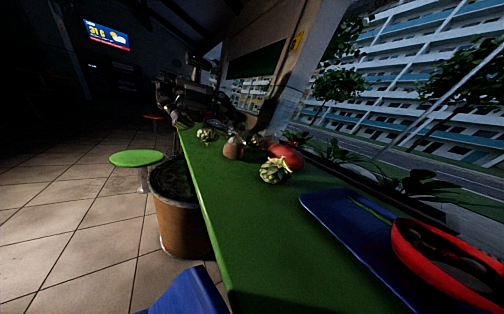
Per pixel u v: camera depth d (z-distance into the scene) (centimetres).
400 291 20.9
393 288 19.8
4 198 78.7
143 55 553.6
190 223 46.7
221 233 24.2
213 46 414.0
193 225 47.8
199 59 90.6
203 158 52.0
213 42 412.0
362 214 38.2
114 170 122.9
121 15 468.0
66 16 424.8
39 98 298.8
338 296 19.0
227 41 327.4
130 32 500.5
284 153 55.3
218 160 53.1
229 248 22.0
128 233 75.0
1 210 72.4
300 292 18.5
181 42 577.9
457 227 80.8
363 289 20.5
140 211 89.3
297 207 35.8
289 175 39.9
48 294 49.5
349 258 24.9
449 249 27.3
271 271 20.1
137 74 534.3
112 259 62.9
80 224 74.1
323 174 63.0
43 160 115.6
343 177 124.3
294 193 42.0
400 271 24.1
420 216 86.9
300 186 47.2
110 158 79.3
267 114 209.9
